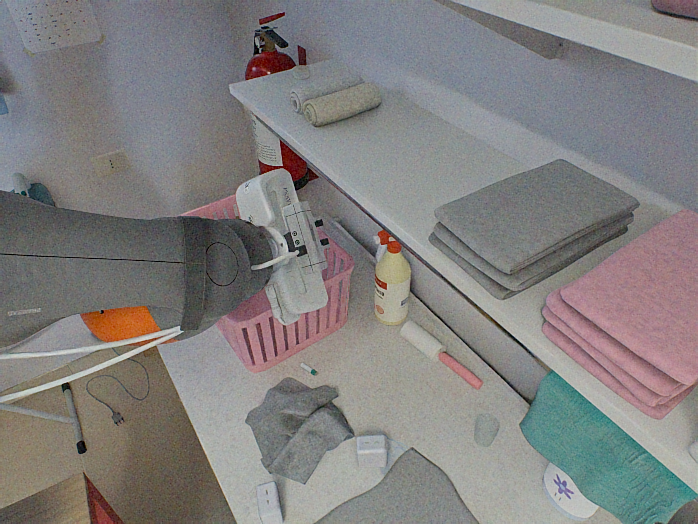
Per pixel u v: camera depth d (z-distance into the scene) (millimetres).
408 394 1044
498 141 878
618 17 371
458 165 846
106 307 419
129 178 1842
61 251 396
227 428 993
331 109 940
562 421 636
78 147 1685
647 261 547
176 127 1833
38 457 1903
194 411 1023
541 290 622
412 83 1017
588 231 641
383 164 853
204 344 1153
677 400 487
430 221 731
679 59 332
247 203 654
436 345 1084
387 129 948
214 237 486
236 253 505
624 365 476
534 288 625
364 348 1136
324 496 890
